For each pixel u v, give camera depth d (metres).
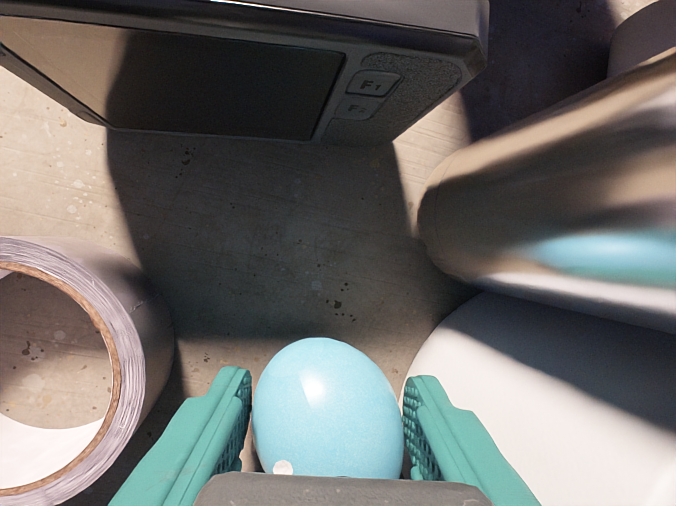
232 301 0.152
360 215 0.160
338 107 0.108
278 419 0.107
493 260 0.107
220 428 0.088
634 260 0.063
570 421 0.087
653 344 0.090
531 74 0.172
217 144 0.148
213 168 0.148
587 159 0.070
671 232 0.056
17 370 0.139
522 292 0.108
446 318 0.166
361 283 0.162
